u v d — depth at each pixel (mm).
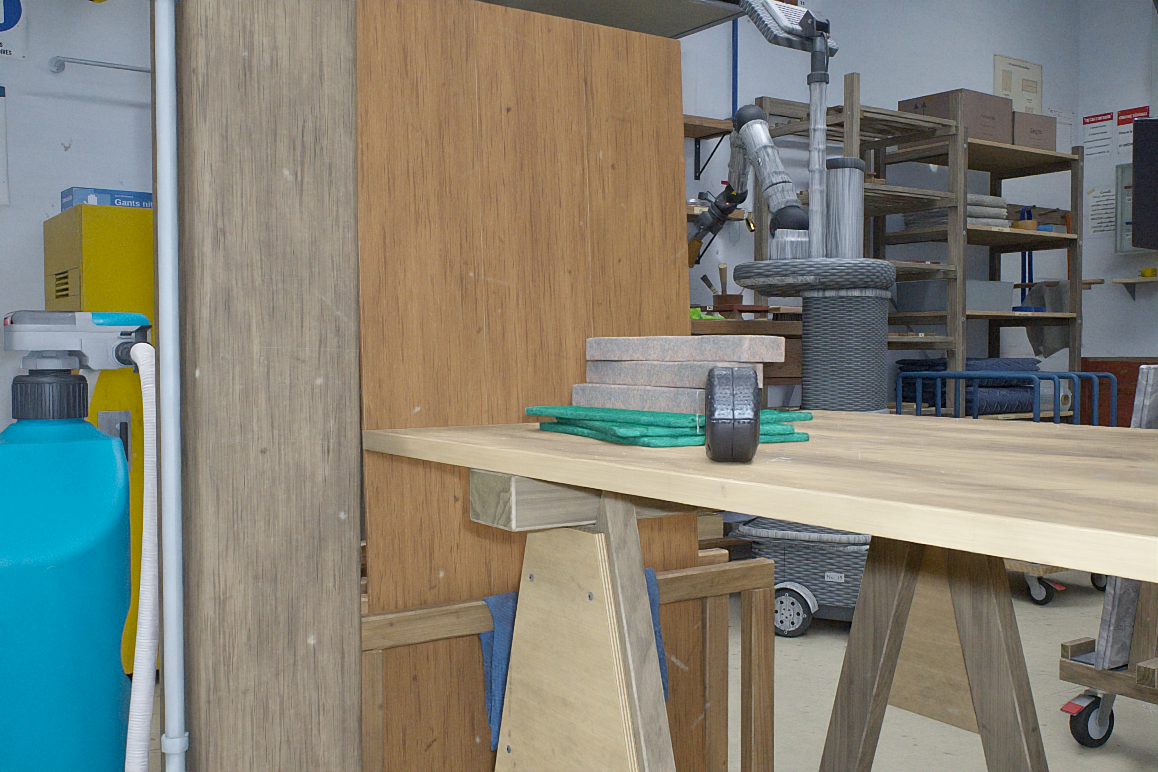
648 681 891
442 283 1340
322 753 970
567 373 1434
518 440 975
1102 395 4974
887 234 4600
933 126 4193
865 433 1049
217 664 917
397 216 1310
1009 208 5113
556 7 3530
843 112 3930
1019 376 3491
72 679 1378
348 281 971
